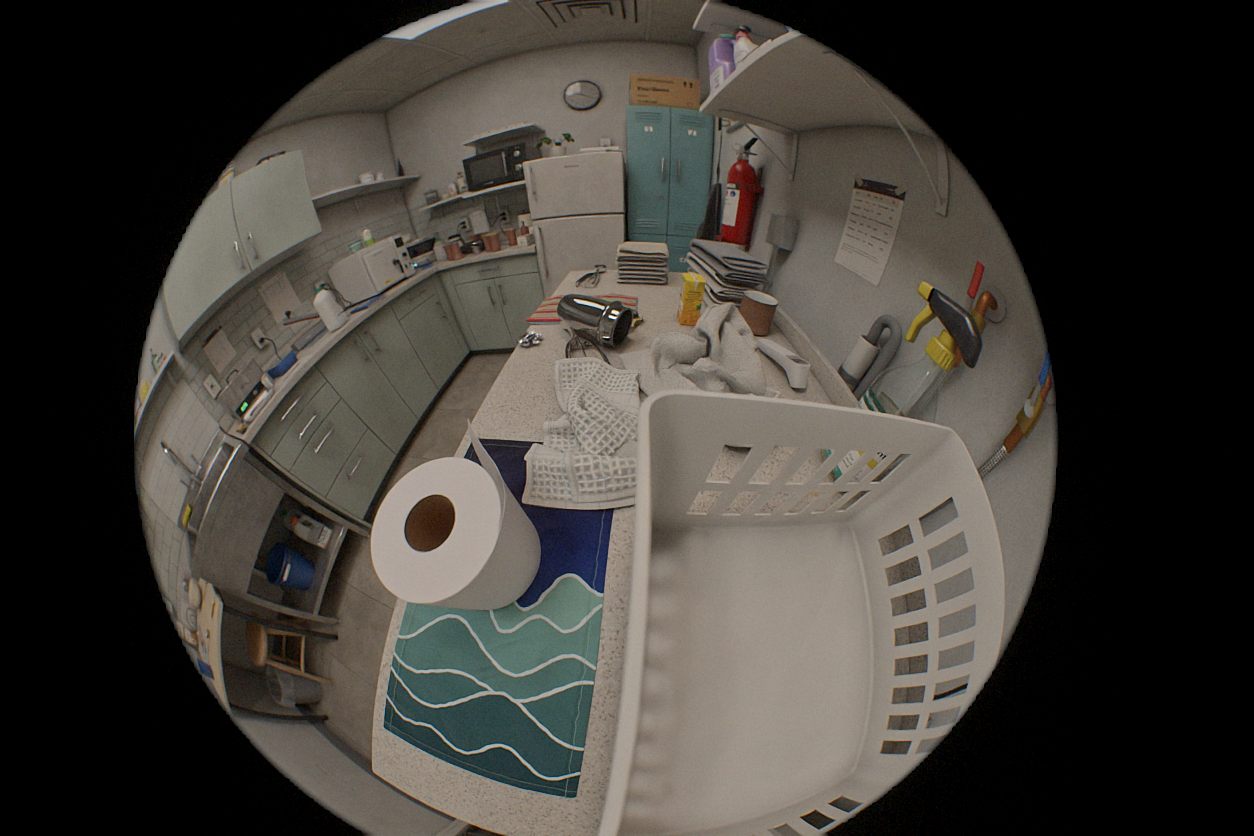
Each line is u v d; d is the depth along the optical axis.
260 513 0.470
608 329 0.397
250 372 0.505
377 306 1.015
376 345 1.072
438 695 0.137
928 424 0.094
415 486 0.166
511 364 0.436
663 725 0.125
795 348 0.442
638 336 0.474
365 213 1.021
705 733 0.114
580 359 0.380
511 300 1.661
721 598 0.190
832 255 0.354
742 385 0.310
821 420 0.113
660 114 0.676
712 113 0.306
